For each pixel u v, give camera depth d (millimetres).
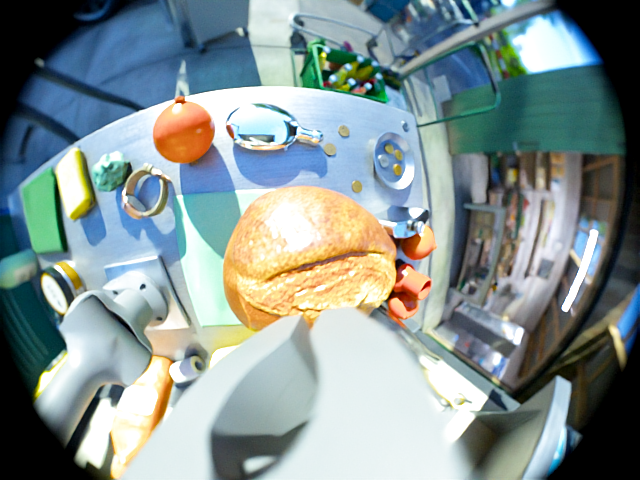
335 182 257
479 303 1896
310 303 128
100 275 125
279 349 50
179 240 186
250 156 202
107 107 356
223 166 191
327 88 531
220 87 717
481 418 93
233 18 412
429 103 1396
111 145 103
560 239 1171
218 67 654
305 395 52
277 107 177
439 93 702
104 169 88
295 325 67
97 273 122
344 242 136
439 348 306
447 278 2369
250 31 612
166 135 100
